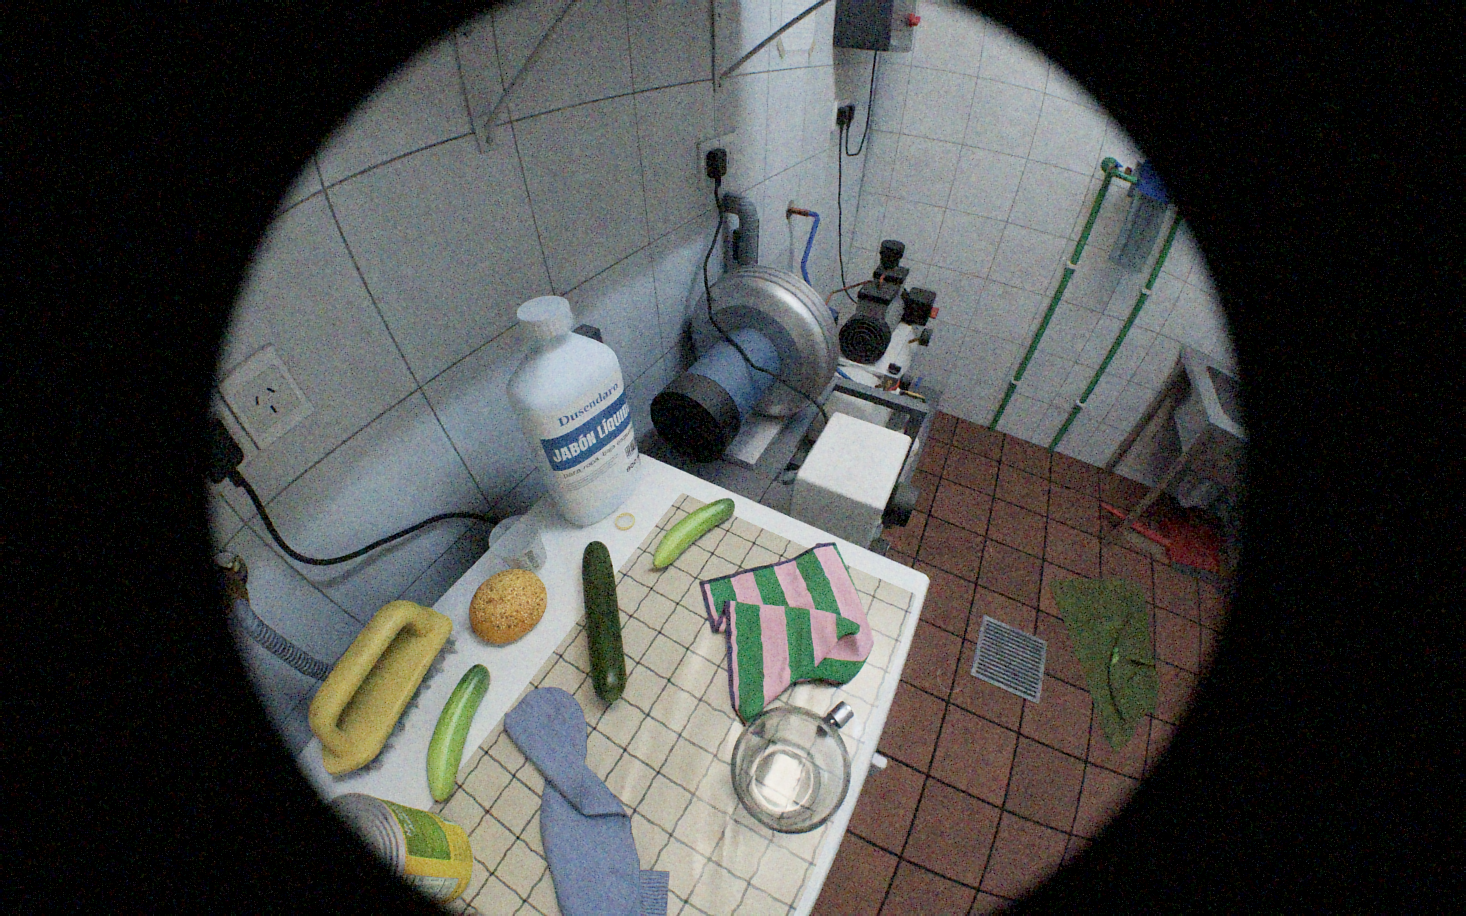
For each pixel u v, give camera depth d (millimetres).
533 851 301
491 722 365
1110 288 1304
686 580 458
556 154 469
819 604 428
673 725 367
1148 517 1536
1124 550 1442
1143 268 1210
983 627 1277
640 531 500
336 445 379
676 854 303
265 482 329
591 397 405
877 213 1539
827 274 1532
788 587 448
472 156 389
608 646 376
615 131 526
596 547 456
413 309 401
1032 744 1057
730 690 385
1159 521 1520
